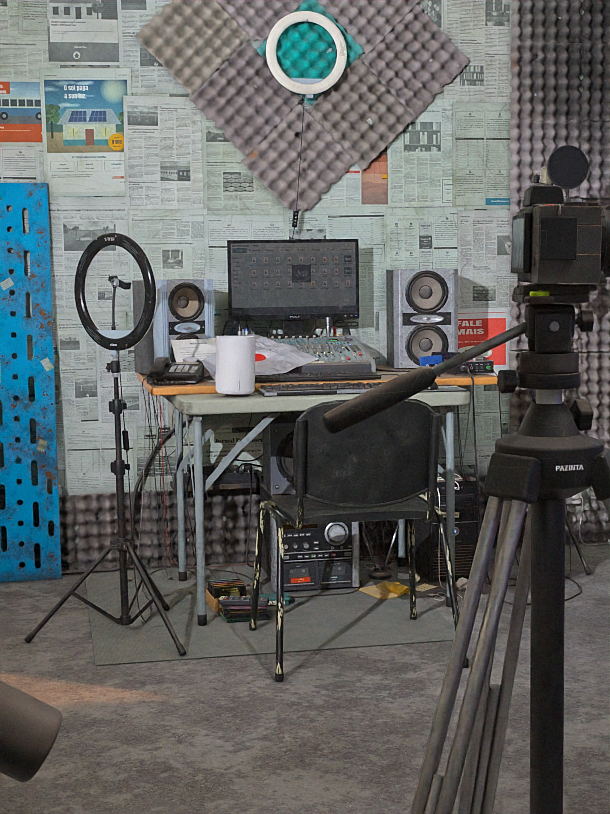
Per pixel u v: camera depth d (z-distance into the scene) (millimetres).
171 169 4908
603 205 5240
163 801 2816
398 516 3720
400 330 4841
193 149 4916
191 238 4950
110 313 4921
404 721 3289
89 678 3673
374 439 3619
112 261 4903
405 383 1241
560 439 1221
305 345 4739
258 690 3547
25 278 4806
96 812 2764
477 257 5172
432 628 4113
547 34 5116
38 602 4525
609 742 3124
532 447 1212
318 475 3629
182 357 4641
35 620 4292
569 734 3181
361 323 5112
